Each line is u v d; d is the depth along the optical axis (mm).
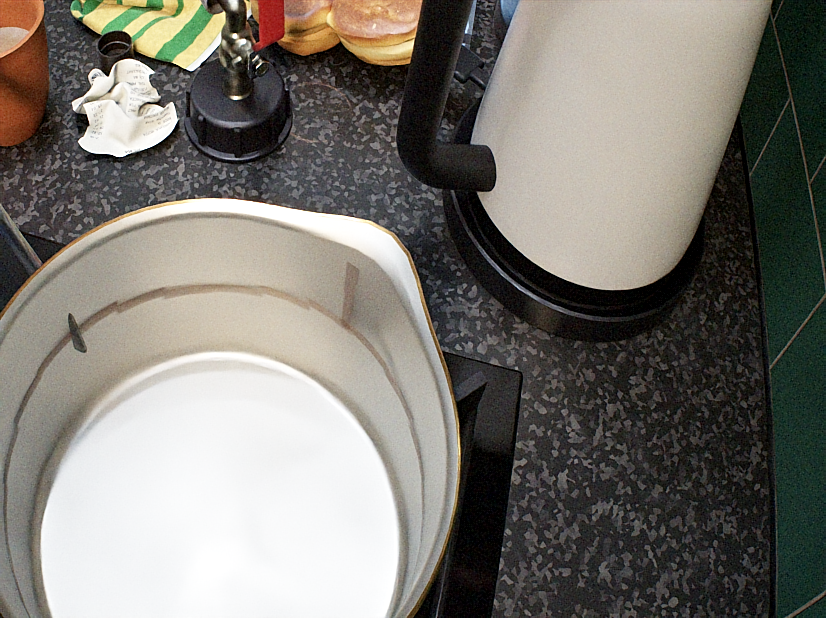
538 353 458
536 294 455
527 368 452
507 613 374
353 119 556
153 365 386
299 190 520
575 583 382
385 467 362
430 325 293
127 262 330
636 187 393
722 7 323
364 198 518
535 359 456
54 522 342
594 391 444
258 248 335
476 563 381
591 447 425
